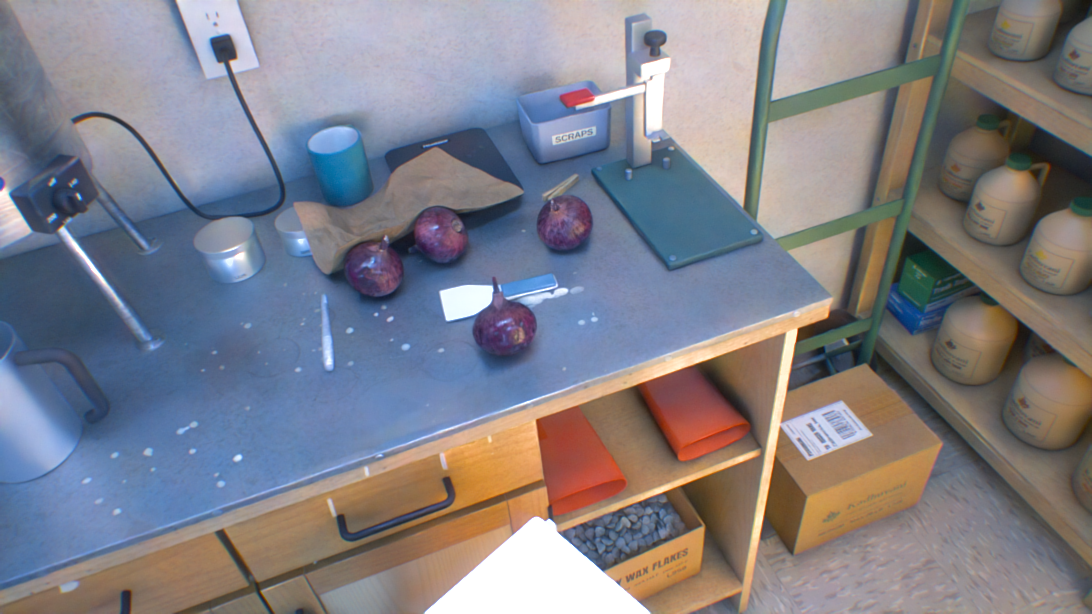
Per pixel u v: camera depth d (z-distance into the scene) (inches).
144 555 32.97
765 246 41.77
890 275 62.68
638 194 45.36
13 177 33.51
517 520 42.31
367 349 38.77
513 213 45.90
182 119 46.04
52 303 43.60
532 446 38.96
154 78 44.13
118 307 38.90
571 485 45.94
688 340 37.31
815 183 67.76
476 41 49.38
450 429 34.74
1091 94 50.17
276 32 44.90
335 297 41.84
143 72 43.74
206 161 48.06
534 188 47.56
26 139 33.72
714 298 39.23
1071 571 62.38
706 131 60.14
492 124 53.37
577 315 39.21
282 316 41.11
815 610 61.96
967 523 66.17
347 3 45.28
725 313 38.40
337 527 37.56
